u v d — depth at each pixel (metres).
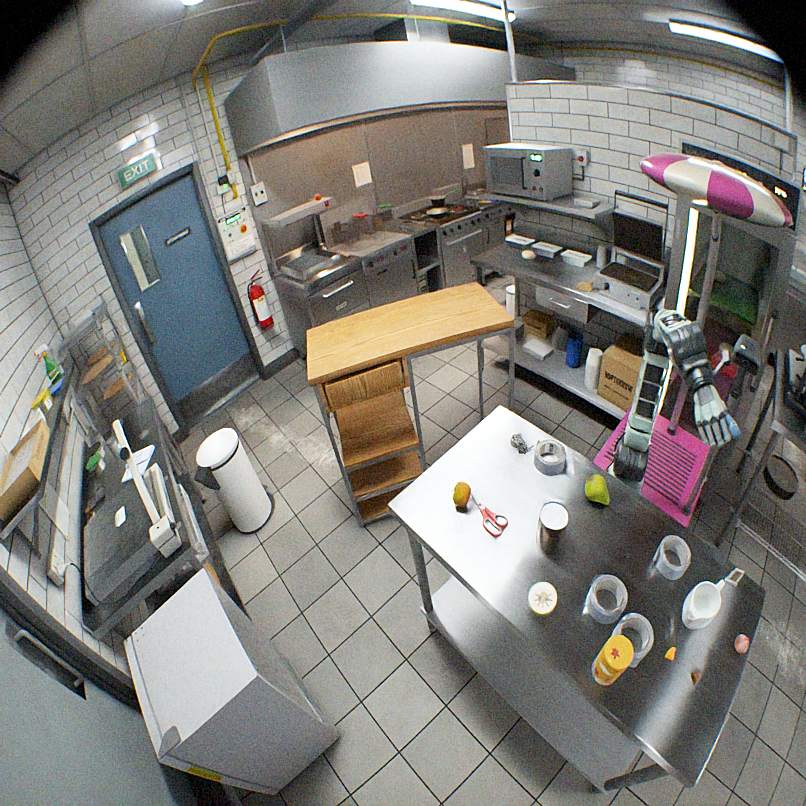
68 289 2.077
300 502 2.600
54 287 1.972
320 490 2.639
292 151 2.850
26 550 0.874
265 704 1.063
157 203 2.362
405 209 3.865
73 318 2.208
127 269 2.442
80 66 0.804
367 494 2.208
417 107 3.265
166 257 2.646
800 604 1.266
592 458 2.370
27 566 0.843
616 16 1.617
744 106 1.685
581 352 2.547
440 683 1.677
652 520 1.006
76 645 0.931
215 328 3.272
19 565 0.794
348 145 3.154
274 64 1.584
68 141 1.488
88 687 0.948
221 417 3.531
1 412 0.968
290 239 3.292
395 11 1.991
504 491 1.199
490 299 1.896
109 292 2.361
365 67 1.933
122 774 0.824
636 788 1.118
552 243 2.562
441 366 3.349
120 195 2.055
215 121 2.221
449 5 1.761
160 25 0.960
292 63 1.645
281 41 1.836
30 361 1.425
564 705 1.298
